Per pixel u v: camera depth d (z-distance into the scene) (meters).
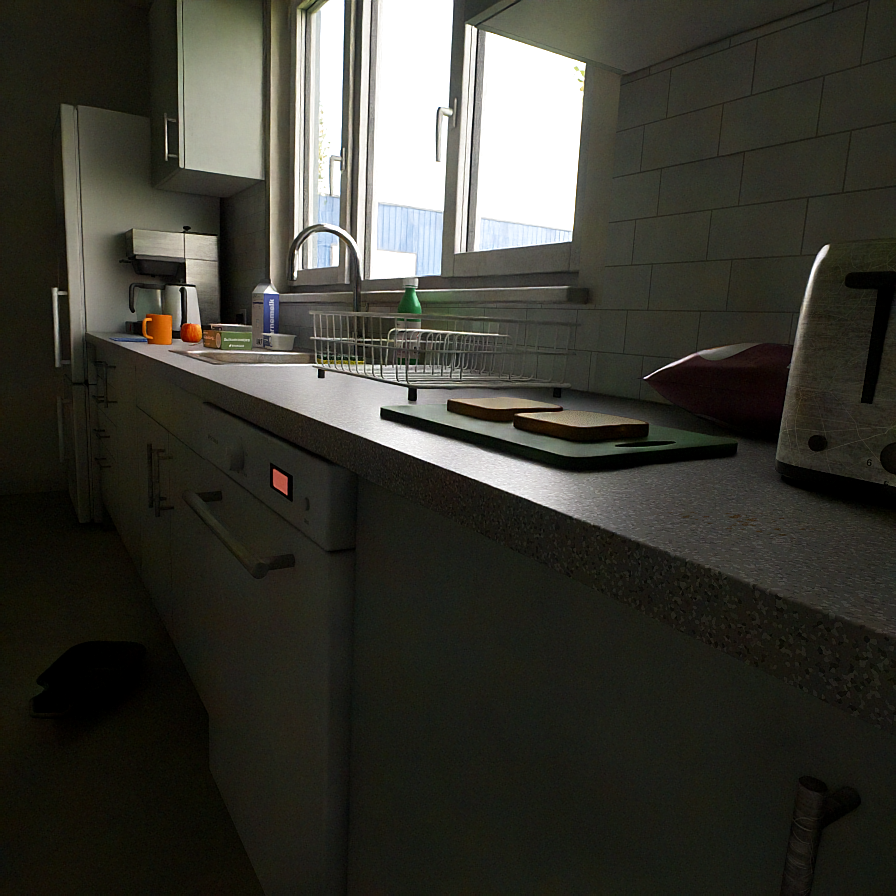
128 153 3.000
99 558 2.850
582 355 1.286
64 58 3.524
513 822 0.568
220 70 2.596
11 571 2.665
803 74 0.907
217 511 1.229
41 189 3.571
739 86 0.986
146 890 1.232
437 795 0.673
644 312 1.156
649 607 0.380
